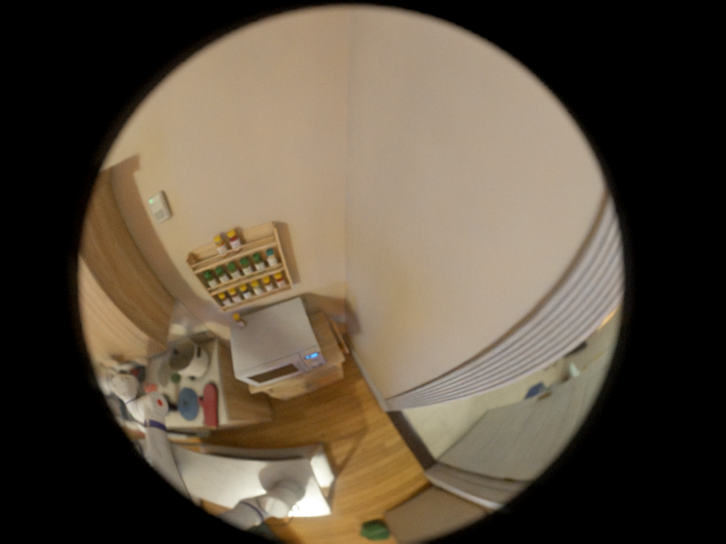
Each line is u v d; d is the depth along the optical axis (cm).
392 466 93.4
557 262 13.4
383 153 43.7
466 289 34.8
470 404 130.5
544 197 12.5
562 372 107.9
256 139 42.8
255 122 37.8
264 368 71.6
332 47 22.0
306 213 75.4
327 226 85.8
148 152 17.8
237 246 63.3
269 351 78.2
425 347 56.4
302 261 93.5
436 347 50.4
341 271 114.0
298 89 34.4
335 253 100.9
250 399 104.1
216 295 75.1
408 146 34.4
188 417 49.1
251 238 69.3
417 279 51.3
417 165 35.1
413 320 59.5
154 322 40.4
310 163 59.7
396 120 32.7
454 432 110.8
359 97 38.4
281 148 50.0
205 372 75.6
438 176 31.3
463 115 17.8
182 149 28.3
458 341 40.5
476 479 34.1
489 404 124.0
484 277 29.3
